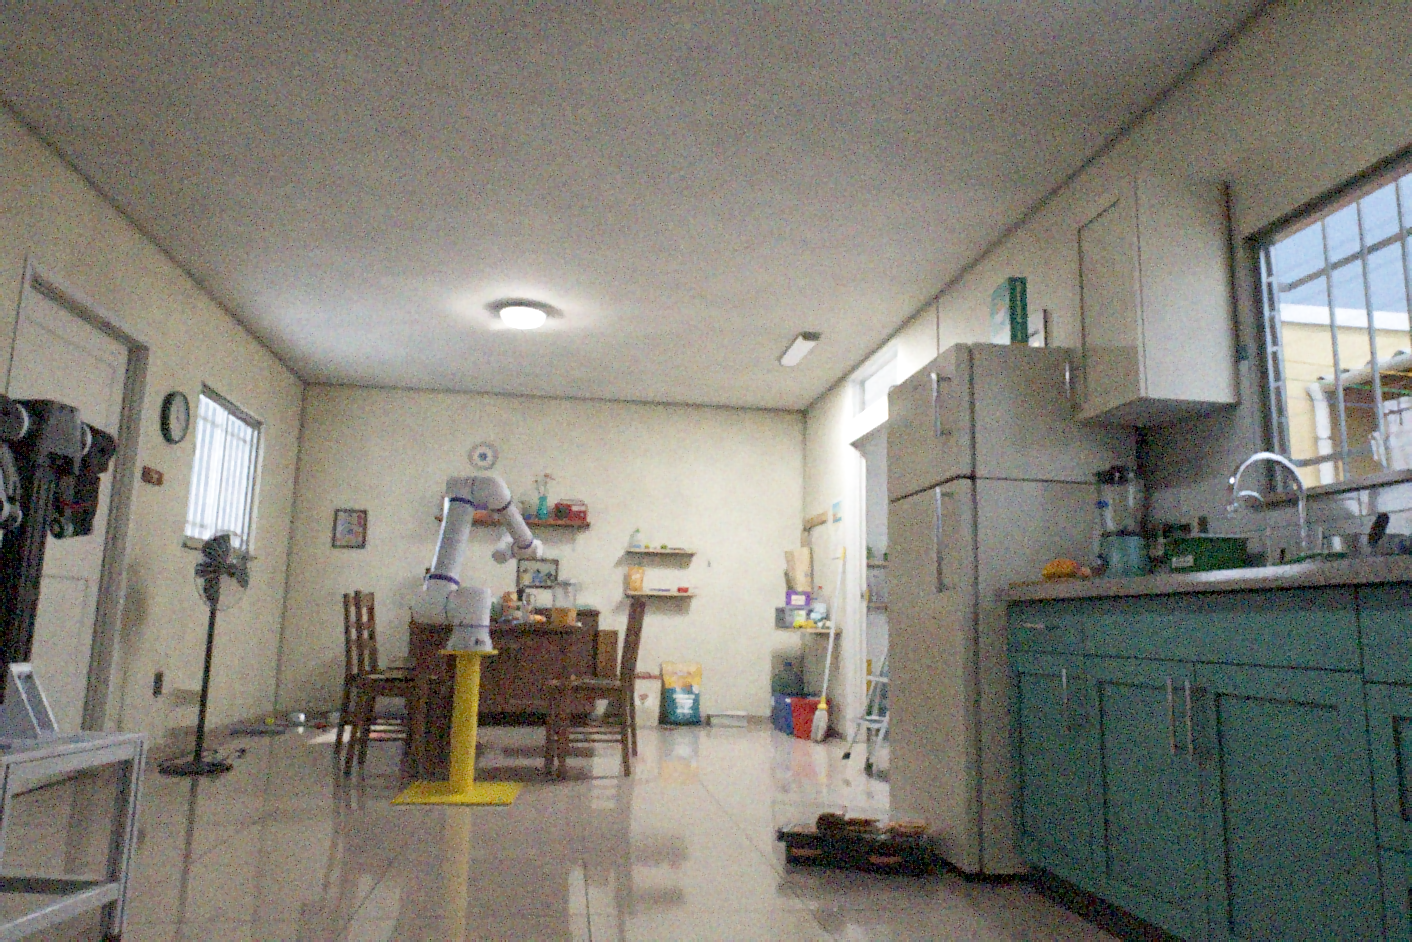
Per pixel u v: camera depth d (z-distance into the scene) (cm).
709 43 303.3
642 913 254.1
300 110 349.3
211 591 479.2
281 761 505.0
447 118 352.5
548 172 392.8
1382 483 227.7
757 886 283.1
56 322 406.9
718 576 778.0
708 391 752.3
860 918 254.2
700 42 302.9
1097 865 240.9
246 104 346.1
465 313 575.6
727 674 766.7
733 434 798.6
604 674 566.4
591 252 476.4
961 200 409.3
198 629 559.3
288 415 715.5
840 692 670.1
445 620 431.1
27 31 305.6
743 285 517.3
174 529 518.6
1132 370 280.9
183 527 530.6
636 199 415.8
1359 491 237.1
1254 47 283.2
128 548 464.1
